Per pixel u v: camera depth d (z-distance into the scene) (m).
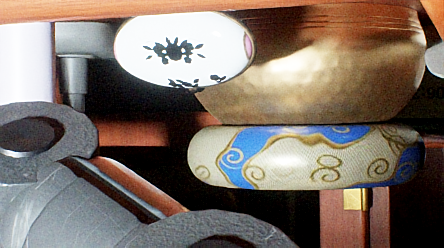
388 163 0.419
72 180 0.084
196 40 0.322
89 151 0.089
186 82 0.334
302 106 0.419
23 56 0.362
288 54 0.409
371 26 0.415
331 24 0.409
